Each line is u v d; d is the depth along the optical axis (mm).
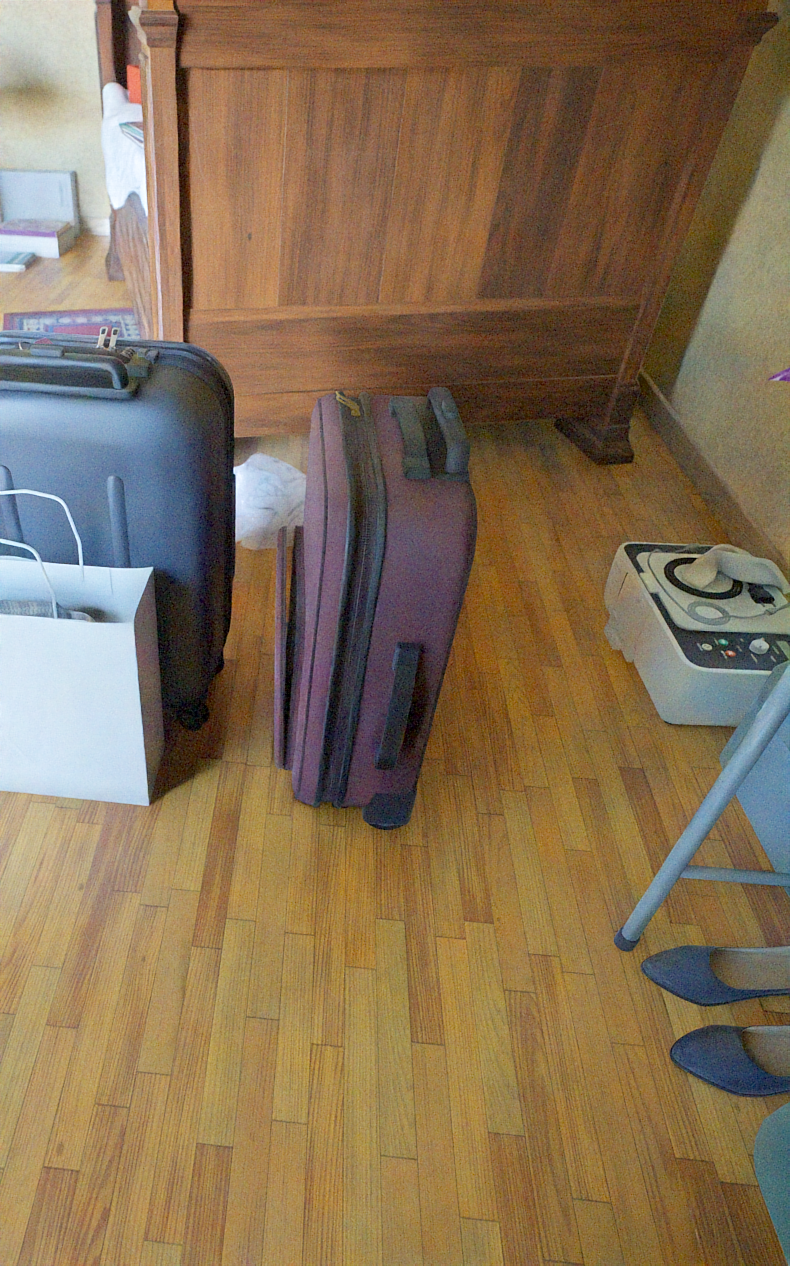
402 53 1481
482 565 1731
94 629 1005
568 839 1185
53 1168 853
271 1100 907
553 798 1244
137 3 2821
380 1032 967
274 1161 860
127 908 1091
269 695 1413
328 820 1208
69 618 1093
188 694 1251
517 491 1980
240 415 1892
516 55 1512
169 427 961
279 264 1702
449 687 1435
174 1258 794
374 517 856
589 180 1690
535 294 1831
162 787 1253
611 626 1542
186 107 1495
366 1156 864
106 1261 791
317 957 1040
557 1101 908
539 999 999
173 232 1605
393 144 1588
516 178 1665
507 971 1027
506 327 1858
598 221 1748
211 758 1300
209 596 1141
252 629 1553
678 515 1902
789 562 1604
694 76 1597
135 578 1097
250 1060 940
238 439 2178
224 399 1055
